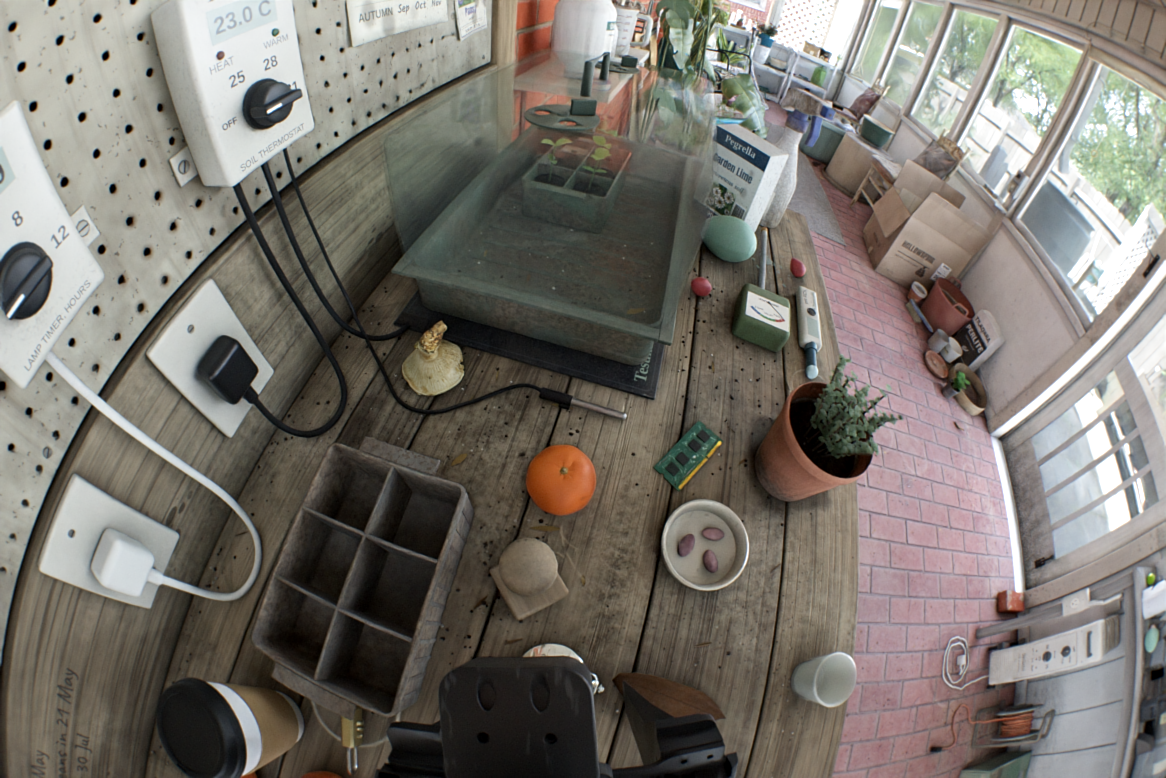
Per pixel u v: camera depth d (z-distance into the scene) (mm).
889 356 1734
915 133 2516
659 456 341
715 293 471
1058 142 944
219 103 139
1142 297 519
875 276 2160
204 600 210
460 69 432
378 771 121
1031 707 483
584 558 285
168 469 191
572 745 87
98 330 128
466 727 89
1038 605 821
